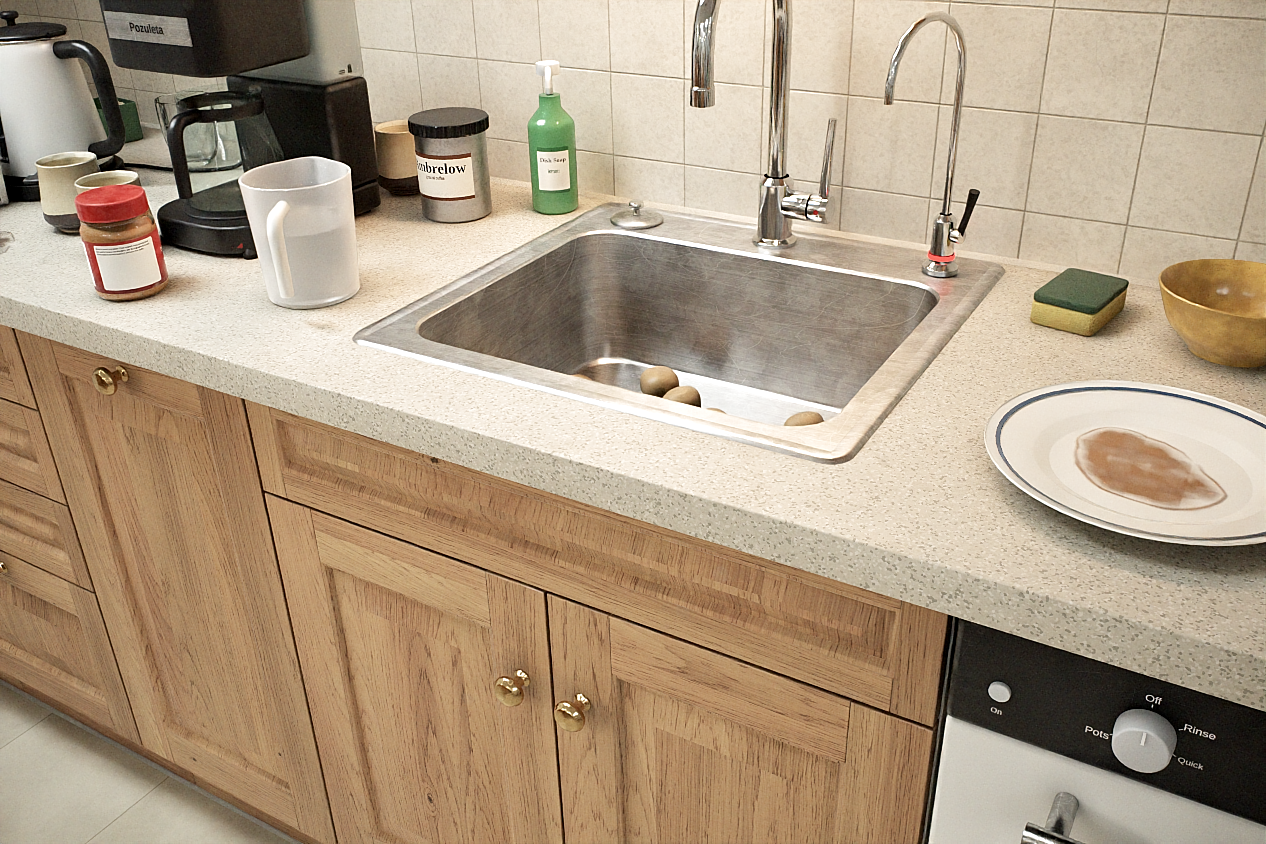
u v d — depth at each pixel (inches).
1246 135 44.32
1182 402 37.70
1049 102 47.52
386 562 47.02
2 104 61.51
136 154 71.57
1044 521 32.94
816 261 51.74
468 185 57.26
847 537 32.46
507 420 39.18
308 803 59.63
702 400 54.65
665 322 56.67
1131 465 35.14
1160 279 42.28
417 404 40.41
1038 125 48.13
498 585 43.88
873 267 50.90
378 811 56.82
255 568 52.46
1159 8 44.00
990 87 48.48
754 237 54.00
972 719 34.10
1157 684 30.41
